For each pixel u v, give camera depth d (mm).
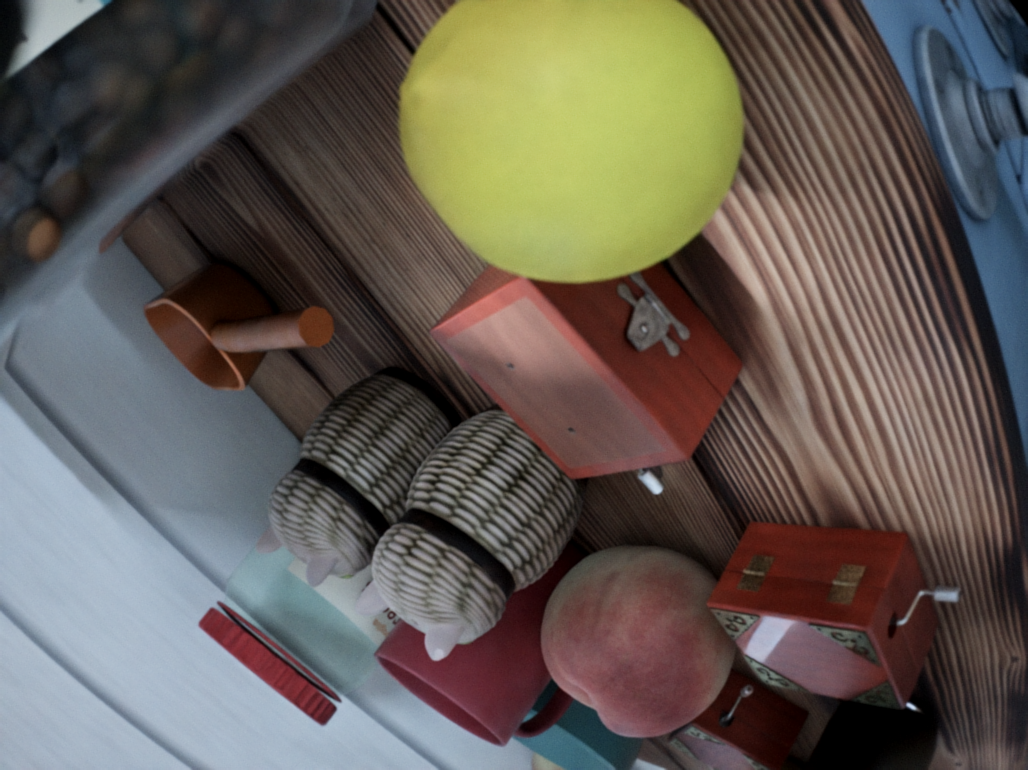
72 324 449
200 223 371
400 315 320
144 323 478
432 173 124
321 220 300
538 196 117
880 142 143
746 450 250
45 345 438
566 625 301
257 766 512
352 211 283
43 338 437
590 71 109
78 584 446
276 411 521
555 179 115
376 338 349
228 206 339
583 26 110
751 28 142
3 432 420
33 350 433
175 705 480
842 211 162
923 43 186
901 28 186
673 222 127
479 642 358
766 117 157
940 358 173
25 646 419
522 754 657
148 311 397
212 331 355
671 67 113
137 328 475
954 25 241
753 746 367
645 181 117
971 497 197
